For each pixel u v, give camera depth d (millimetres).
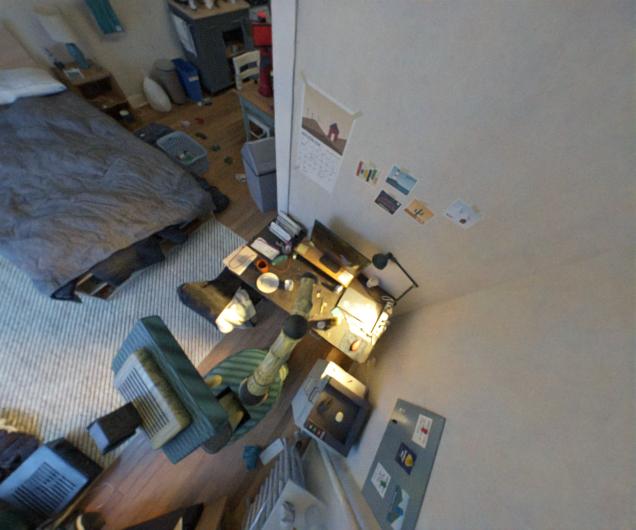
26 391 1516
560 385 591
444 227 990
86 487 1386
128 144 1802
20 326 1640
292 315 742
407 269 1394
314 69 781
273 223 1632
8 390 1496
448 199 876
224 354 1926
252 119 2581
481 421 721
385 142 842
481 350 908
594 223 662
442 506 659
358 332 1560
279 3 675
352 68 712
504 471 580
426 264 1254
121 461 1509
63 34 1802
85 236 1471
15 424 1444
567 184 628
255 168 1963
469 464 669
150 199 1736
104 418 320
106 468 1474
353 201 1194
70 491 1298
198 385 337
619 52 423
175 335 1882
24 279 1756
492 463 616
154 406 330
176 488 1527
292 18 688
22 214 1377
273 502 1186
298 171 1259
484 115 617
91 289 1683
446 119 676
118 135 1823
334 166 1077
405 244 1224
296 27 710
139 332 347
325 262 1593
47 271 1385
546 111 543
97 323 1781
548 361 655
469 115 636
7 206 1372
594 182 592
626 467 411
